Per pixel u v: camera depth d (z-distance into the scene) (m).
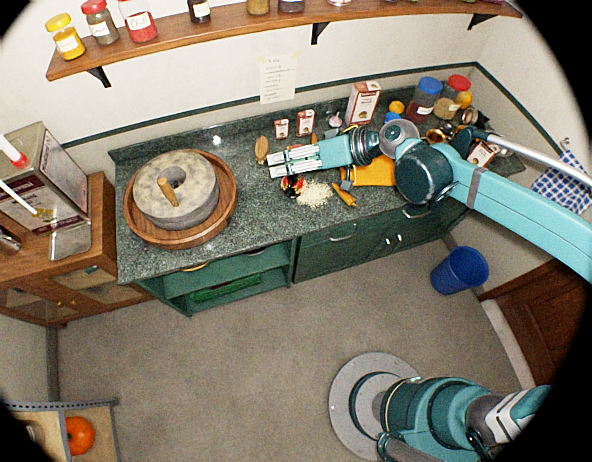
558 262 1.133
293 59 1.056
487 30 1.140
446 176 0.495
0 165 0.805
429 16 1.028
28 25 0.664
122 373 1.559
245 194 1.120
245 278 1.738
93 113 0.993
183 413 1.461
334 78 1.187
